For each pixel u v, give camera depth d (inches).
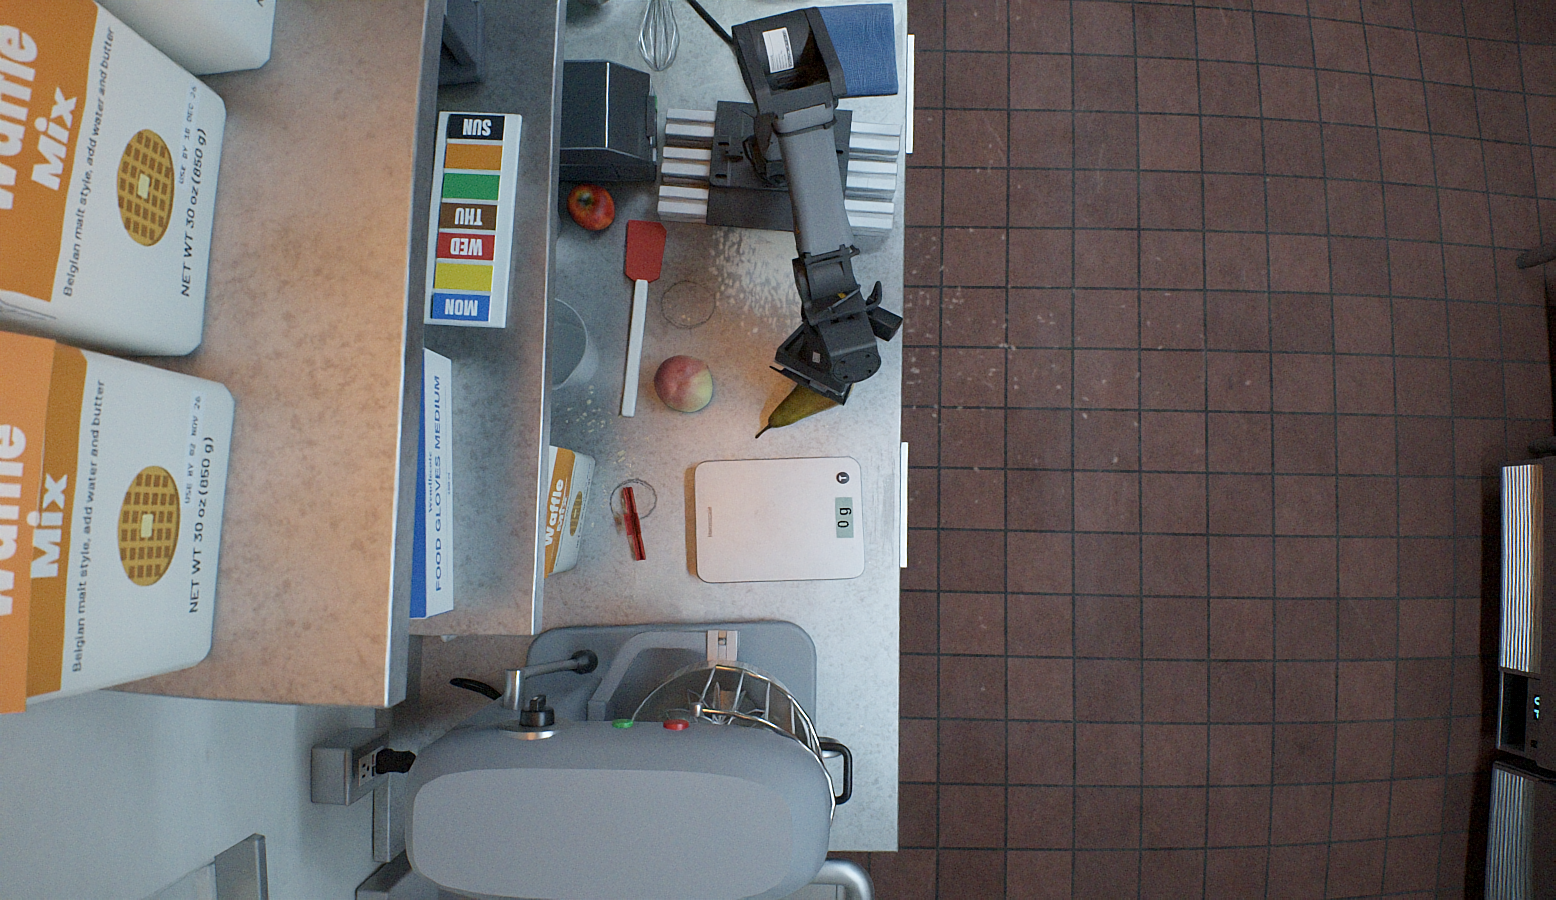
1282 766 87.64
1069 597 88.81
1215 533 89.21
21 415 15.15
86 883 26.64
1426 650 88.36
